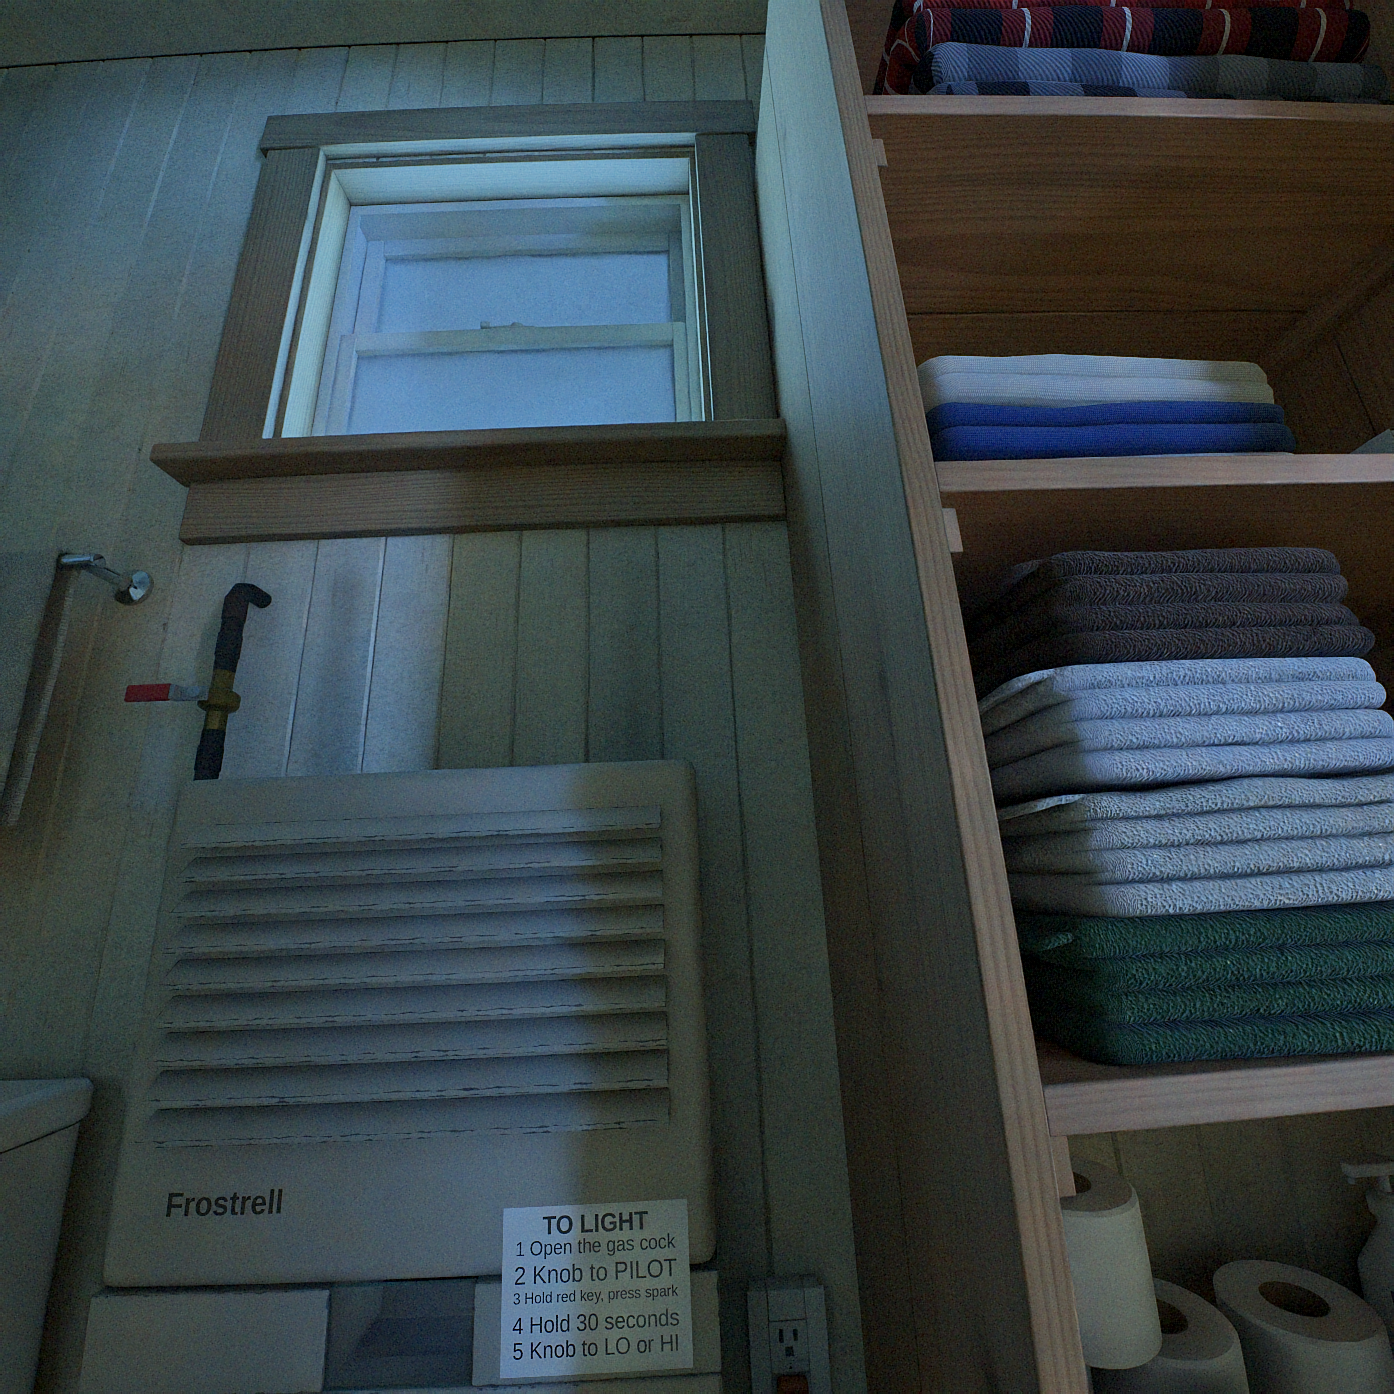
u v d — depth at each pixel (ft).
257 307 2.689
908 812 1.209
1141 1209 1.844
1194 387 1.450
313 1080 1.400
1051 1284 0.816
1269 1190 1.859
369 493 2.437
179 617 2.344
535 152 3.063
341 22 3.193
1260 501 1.246
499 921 1.505
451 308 3.228
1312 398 2.118
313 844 1.572
